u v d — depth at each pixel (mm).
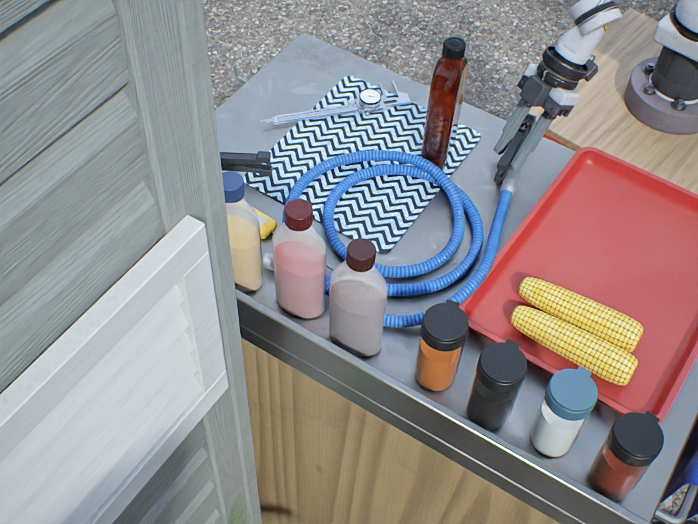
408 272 1206
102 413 815
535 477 997
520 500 1063
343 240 1257
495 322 1174
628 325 1121
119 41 636
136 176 732
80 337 726
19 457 731
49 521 830
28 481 763
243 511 1402
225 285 959
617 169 1348
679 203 1317
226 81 2829
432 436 1071
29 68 573
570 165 1333
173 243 792
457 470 1102
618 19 1194
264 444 1420
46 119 607
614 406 1075
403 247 1253
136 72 659
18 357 706
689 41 1453
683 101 1539
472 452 1041
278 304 1183
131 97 683
